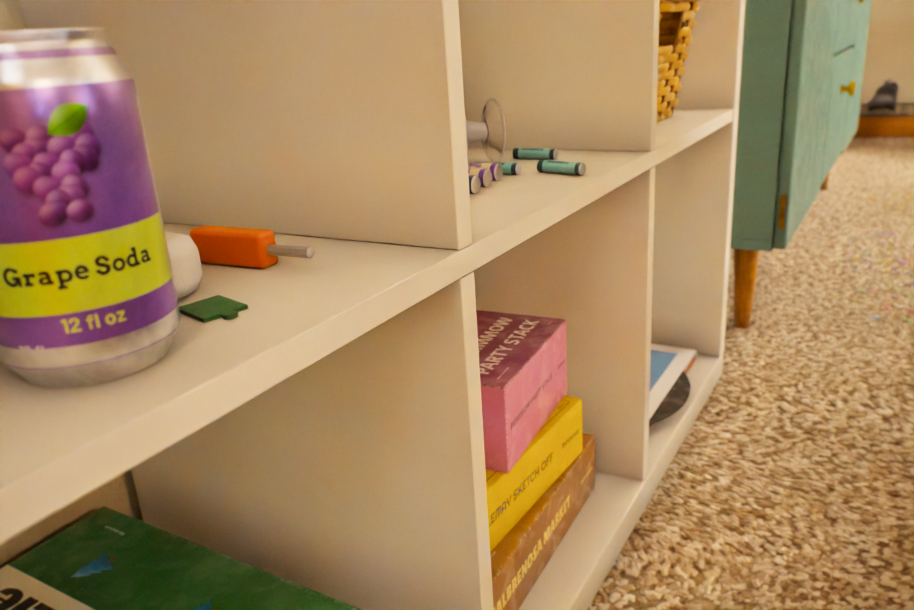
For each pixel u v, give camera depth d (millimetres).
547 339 684
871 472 869
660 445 887
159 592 536
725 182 1023
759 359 1176
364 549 540
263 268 405
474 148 793
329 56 417
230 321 330
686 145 806
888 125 3107
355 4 398
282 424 542
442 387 453
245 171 479
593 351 797
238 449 579
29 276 251
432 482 483
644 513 824
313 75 427
